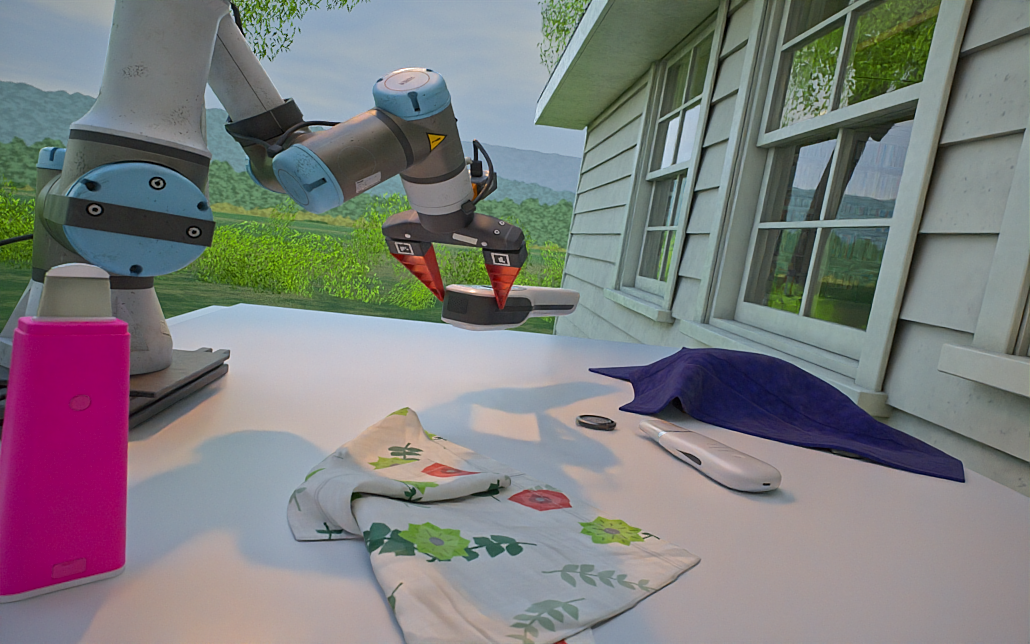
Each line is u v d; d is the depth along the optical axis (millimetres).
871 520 567
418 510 442
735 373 859
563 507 510
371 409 722
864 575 461
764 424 828
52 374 320
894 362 1291
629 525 492
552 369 1067
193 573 367
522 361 1106
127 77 504
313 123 657
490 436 674
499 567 400
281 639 319
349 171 593
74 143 502
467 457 597
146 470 496
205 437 580
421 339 1208
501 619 349
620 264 3586
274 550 402
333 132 599
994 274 1043
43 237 598
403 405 752
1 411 515
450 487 492
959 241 1178
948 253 1197
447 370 966
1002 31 1128
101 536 347
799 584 436
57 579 336
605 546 453
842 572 462
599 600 381
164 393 647
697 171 2601
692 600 400
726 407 845
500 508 495
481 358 1090
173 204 511
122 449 347
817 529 533
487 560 405
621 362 1211
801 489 626
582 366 1124
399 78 626
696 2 2599
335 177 588
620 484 581
